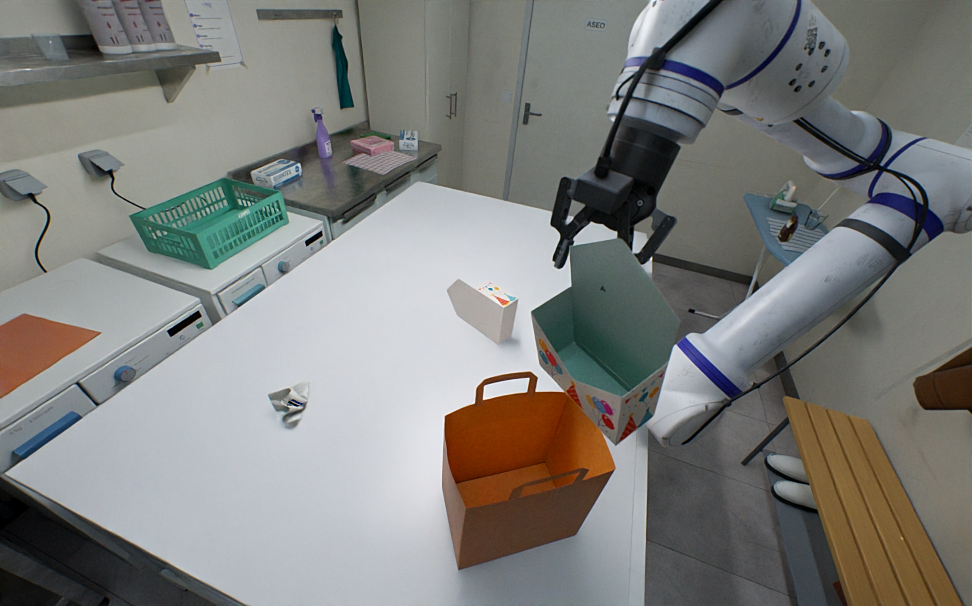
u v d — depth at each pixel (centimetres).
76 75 112.9
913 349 159.7
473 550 69.9
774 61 36.7
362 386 107.0
